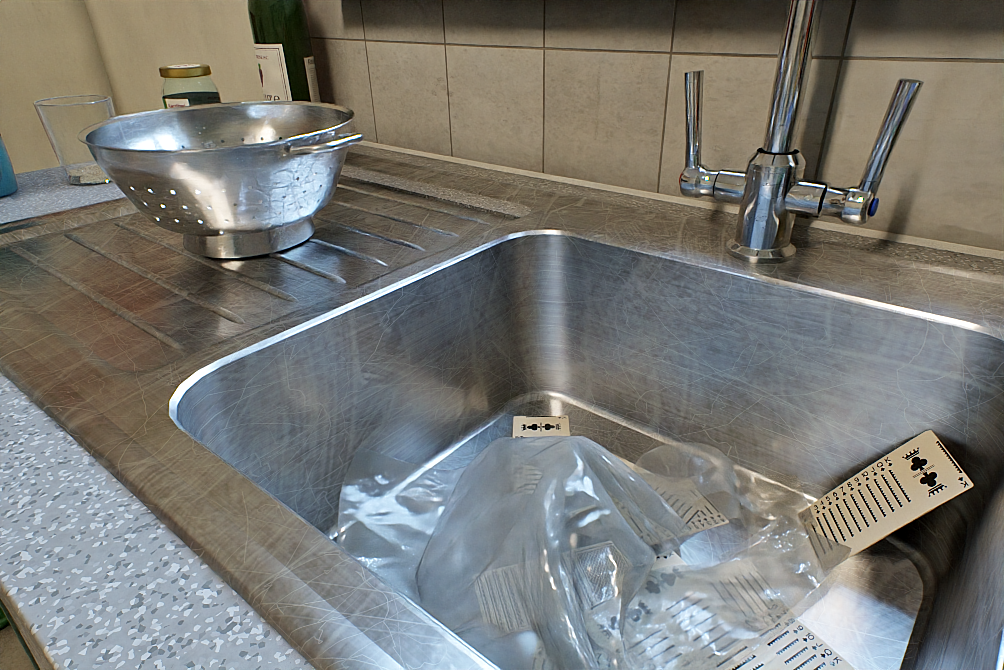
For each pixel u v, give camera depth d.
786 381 0.511
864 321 0.460
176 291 0.516
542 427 0.620
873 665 0.404
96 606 0.251
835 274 0.496
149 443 0.335
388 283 0.506
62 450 0.337
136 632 0.240
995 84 0.484
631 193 0.704
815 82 0.556
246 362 0.421
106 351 0.436
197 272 0.554
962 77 0.494
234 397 0.420
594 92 0.692
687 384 0.569
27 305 0.503
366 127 0.951
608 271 0.584
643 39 0.637
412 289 0.518
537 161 0.774
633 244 0.565
